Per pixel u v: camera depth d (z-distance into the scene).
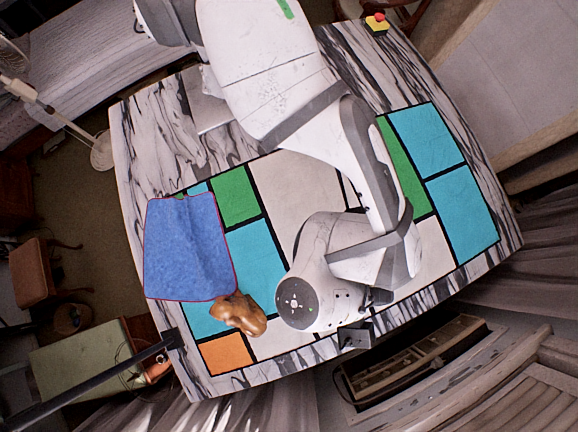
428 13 1.456
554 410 0.391
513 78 0.983
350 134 0.222
